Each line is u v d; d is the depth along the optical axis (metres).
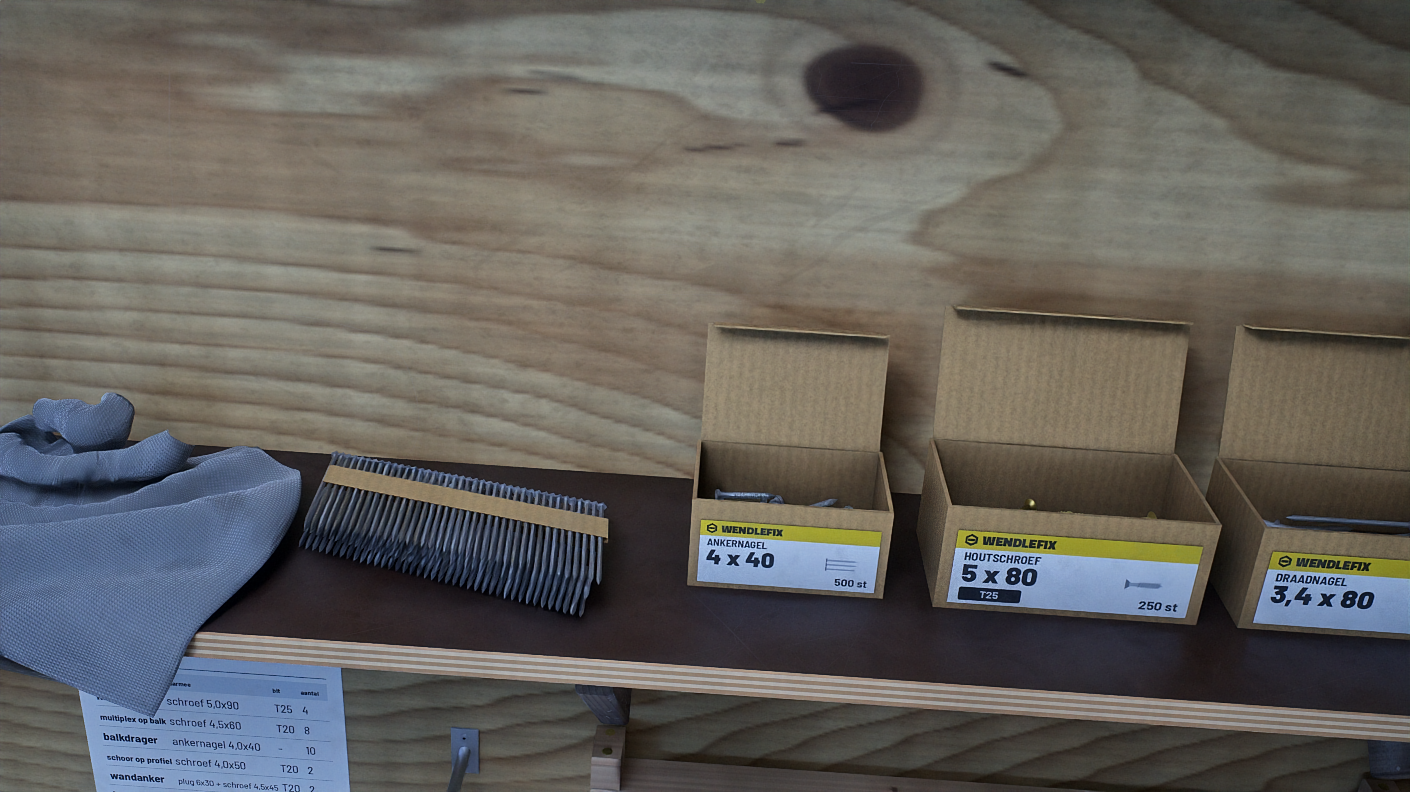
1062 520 0.766
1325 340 0.830
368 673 1.011
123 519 0.764
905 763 1.028
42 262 0.878
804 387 0.840
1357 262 0.843
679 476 0.928
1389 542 0.763
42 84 0.827
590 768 1.042
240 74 0.819
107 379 0.913
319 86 0.821
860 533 0.779
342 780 1.056
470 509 0.818
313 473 0.900
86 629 0.725
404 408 0.913
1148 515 0.851
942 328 0.873
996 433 0.845
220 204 0.856
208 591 0.746
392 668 0.734
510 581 0.773
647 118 0.821
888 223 0.844
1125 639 0.774
